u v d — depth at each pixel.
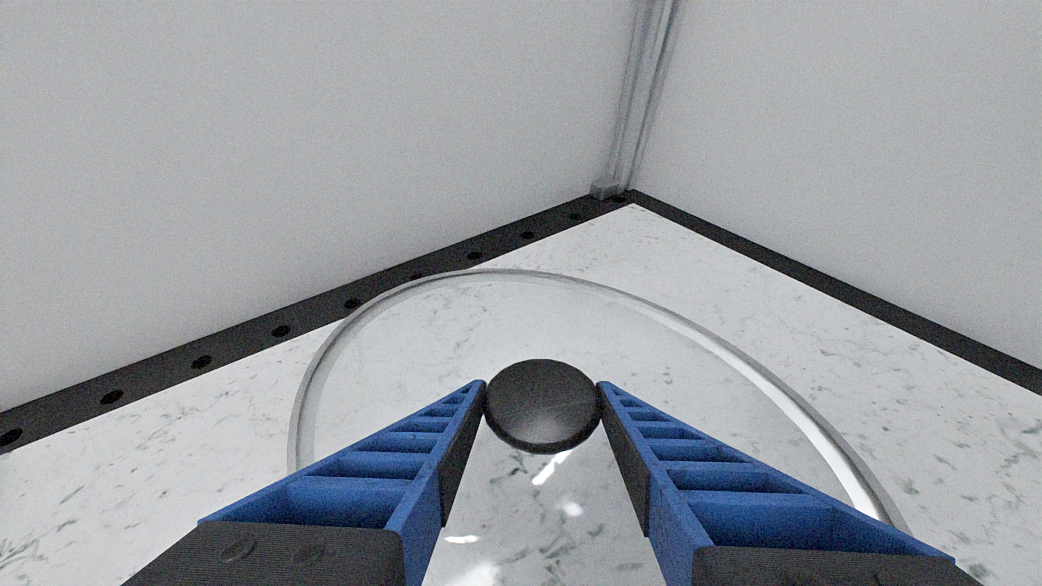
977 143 0.151
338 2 0.144
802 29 0.173
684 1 0.202
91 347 0.207
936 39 0.143
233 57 0.142
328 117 0.175
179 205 0.173
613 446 0.108
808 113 0.191
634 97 0.249
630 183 0.321
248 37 0.139
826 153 0.196
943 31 0.140
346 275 0.262
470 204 0.268
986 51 0.135
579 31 0.204
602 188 0.308
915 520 0.140
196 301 0.218
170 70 0.136
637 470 0.081
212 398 0.205
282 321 0.246
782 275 0.238
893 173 0.178
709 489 0.076
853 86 0.171
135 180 0.157
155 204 0.168
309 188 0.198
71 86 0.127
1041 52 0.127
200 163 0.164
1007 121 0.141
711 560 0.052
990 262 0.170
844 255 0.220
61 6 0.113
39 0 0.110
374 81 0.173
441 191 0.245
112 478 0.177
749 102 0.210
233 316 0.240
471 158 0.236
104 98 0.133
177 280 0.201
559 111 0.241
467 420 0.106
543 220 0.307
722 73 0.212
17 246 0.154
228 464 0.177
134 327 0.211
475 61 0.189
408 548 0.061
